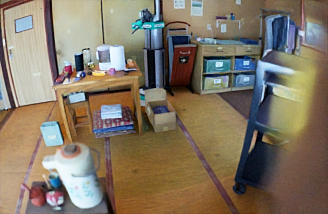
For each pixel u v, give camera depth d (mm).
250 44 3113
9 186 1464
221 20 3123
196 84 3362
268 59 1114
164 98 2678
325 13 52
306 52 2622
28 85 2986
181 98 3165
